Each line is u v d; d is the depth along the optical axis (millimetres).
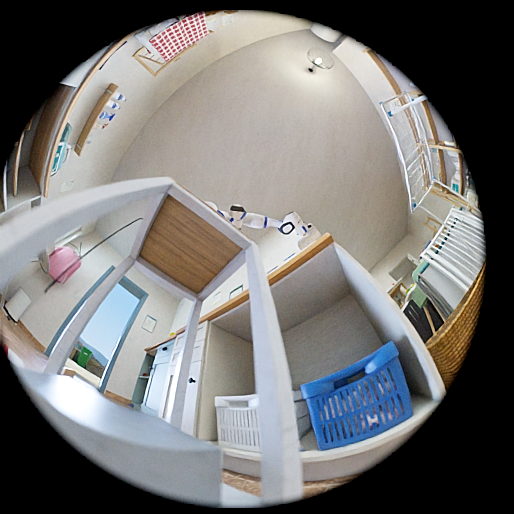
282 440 66
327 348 629
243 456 161
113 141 1055
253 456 153
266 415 104
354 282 532
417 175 967
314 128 1349
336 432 125
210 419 384
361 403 145
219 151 1632
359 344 500
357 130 1199
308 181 1827
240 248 506
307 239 967
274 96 1119
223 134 1493
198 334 832
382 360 179
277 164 1722
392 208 1855
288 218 948
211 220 417
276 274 666
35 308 577
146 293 2598
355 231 2231
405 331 172
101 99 366
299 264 633
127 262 455
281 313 805
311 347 707
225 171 1795
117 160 1451
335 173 1703
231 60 723
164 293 3000
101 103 397
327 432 139
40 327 547
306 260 621
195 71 800
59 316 917
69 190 907
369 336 482
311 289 700
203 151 1622
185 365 357
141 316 2215
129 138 1276
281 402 111
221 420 338
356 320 601
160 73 555
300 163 1687
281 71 816
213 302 2042
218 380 588
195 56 511
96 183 1377
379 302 316
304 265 620
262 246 2107
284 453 50
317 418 190
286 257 1537
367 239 2310
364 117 1004
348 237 2309
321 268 625
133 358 1593
